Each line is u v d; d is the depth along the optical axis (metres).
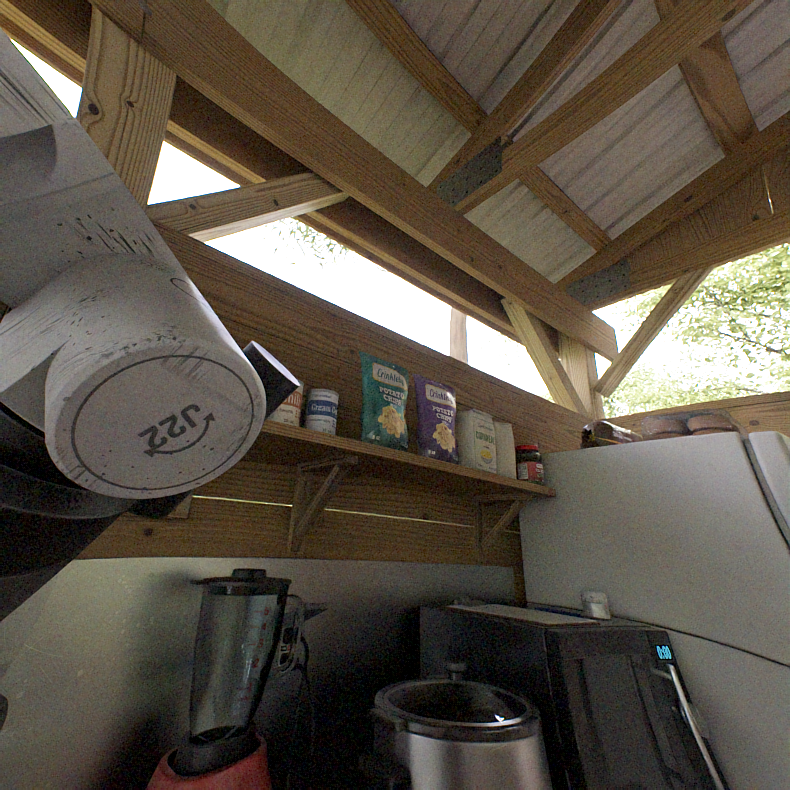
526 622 0.993
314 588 1.047
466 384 1.682
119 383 0.138
